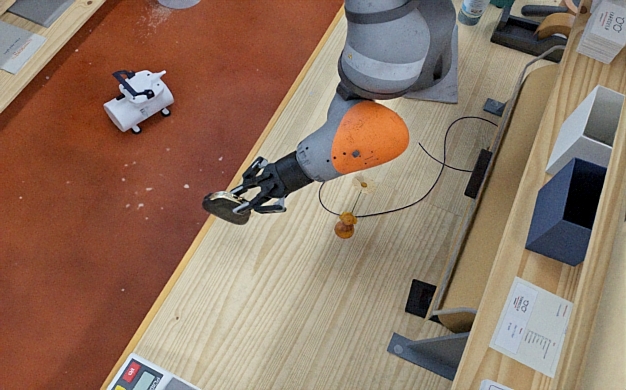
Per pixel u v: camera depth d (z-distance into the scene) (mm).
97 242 2197
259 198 1161
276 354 1178
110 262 2161
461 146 1450
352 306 1235
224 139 2450
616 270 433
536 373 710
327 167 1102
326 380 1158
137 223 2242
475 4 1573
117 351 2005
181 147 2420
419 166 1415
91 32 2702
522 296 758
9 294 2082
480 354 719
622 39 928
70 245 2185
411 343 1169
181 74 2609
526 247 787
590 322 447
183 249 2199
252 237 1300
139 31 2720
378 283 1263
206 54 2674
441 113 1497
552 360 719
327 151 1091
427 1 1348
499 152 1200
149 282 2130
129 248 2191
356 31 941
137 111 2346
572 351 436
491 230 1057
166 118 2488
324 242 1303
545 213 764
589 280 465
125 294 2104
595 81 946
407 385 1161
